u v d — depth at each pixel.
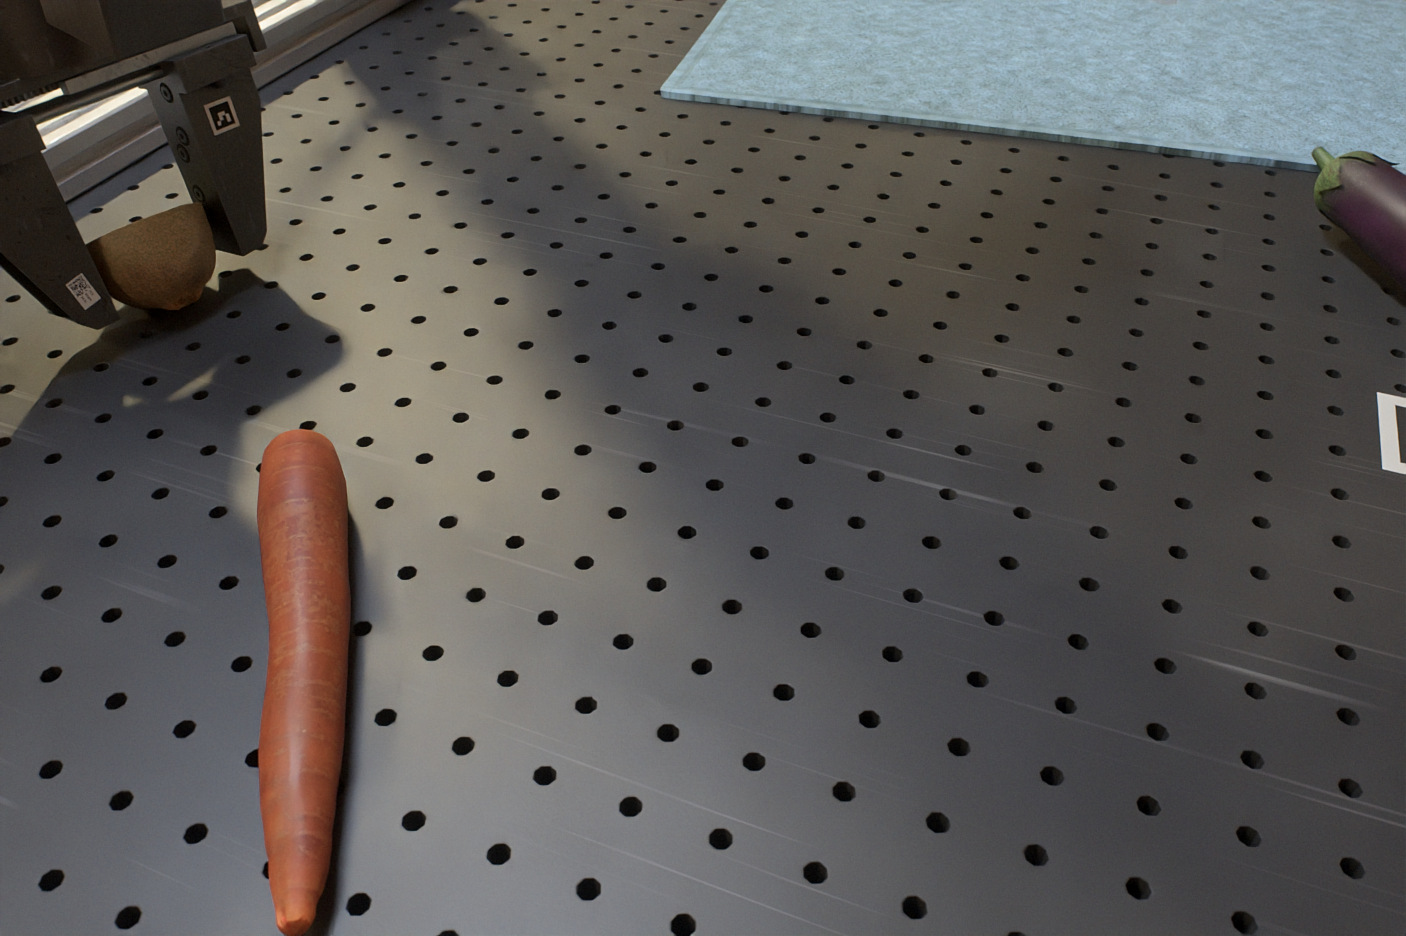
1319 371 0.434
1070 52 0.672
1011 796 0.293
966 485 0.385
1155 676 0.322
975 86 0.632
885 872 0.277
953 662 0.327
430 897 0.273
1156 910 0.269
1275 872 0.276
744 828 0.287
